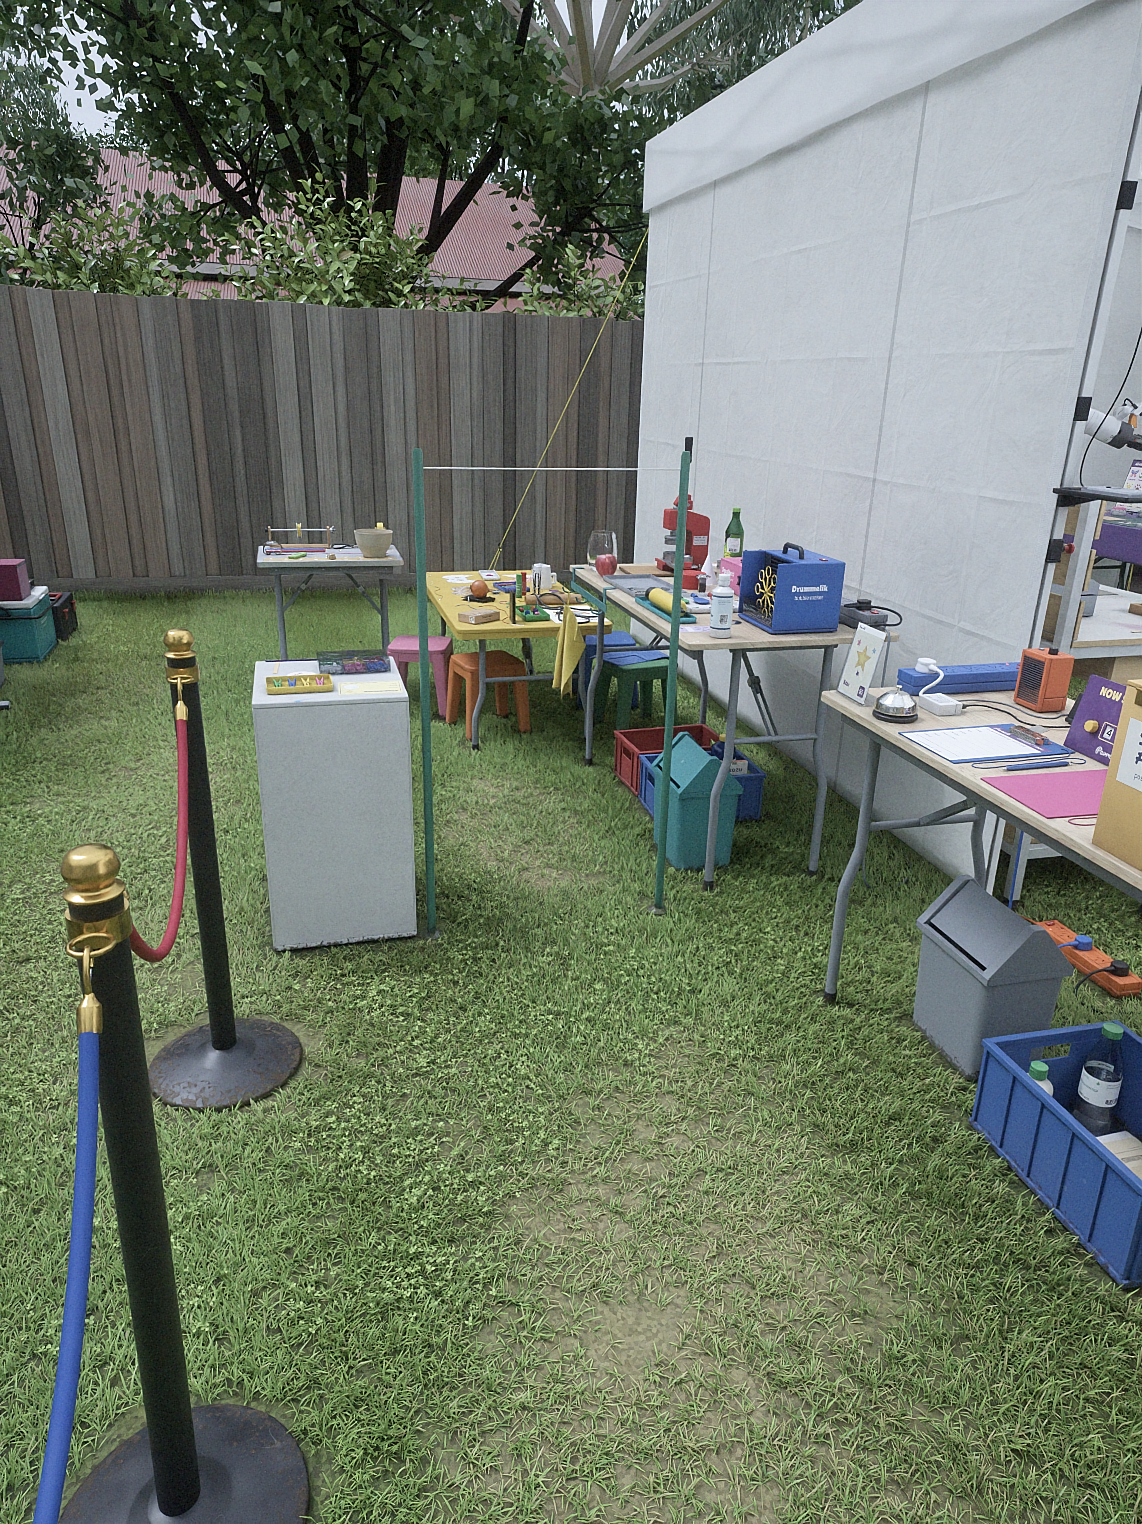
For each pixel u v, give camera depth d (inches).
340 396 248.98
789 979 98.44
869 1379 59.16
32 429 234.92
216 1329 60.37
